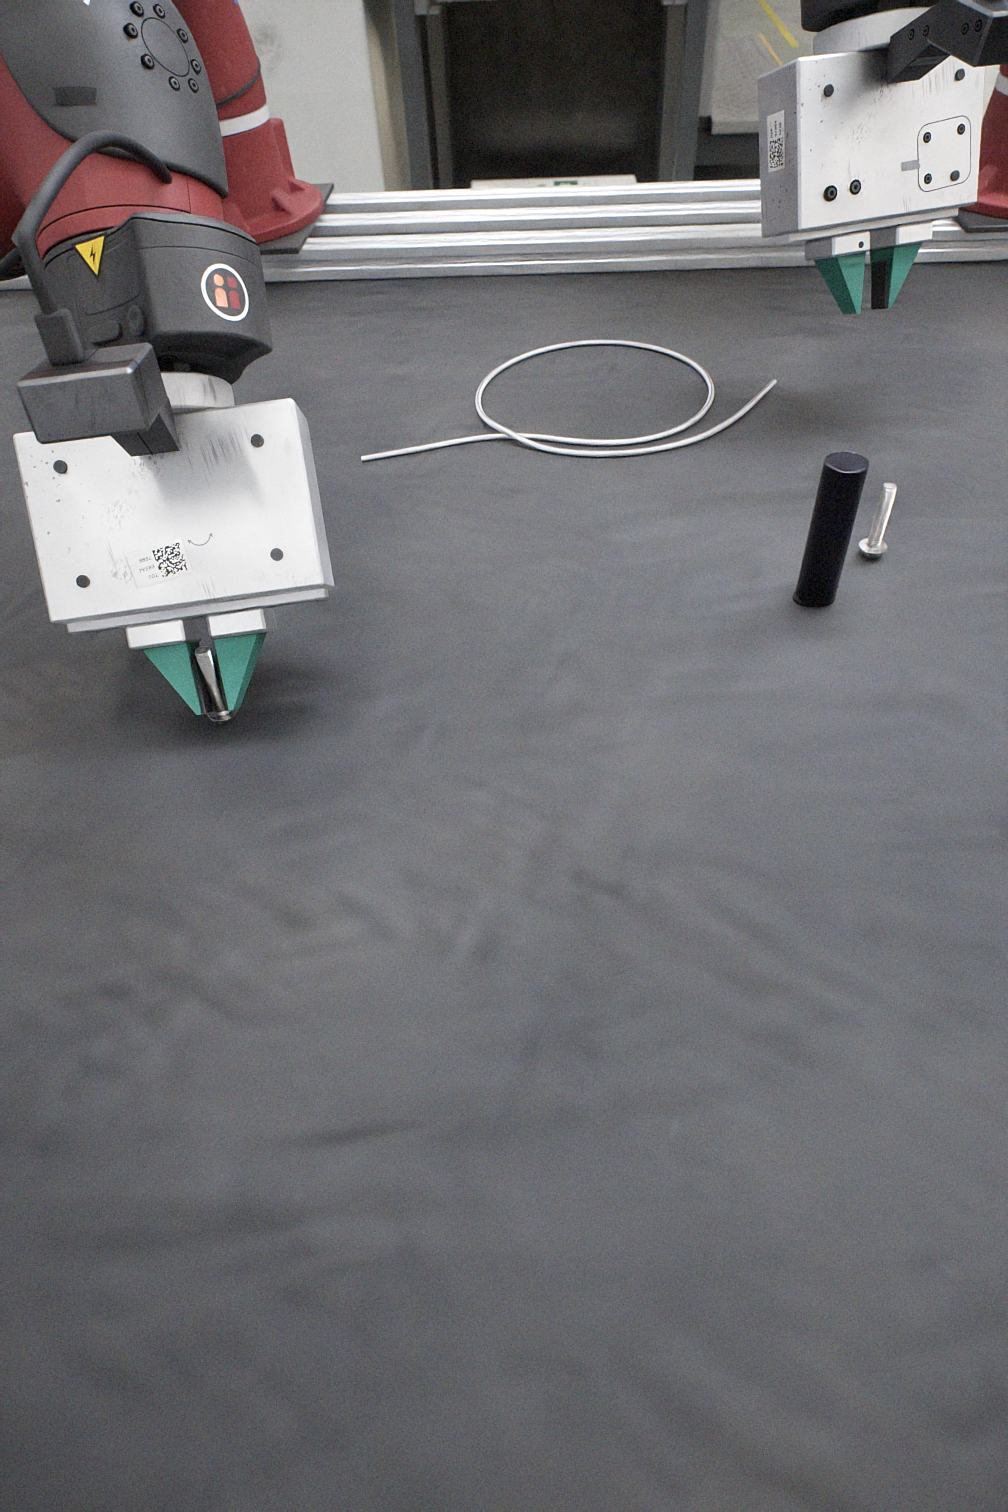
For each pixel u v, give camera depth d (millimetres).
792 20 5548
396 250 895
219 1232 316
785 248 886
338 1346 292
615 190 981
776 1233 309
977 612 526
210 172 429
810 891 402
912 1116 334
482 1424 276
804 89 542
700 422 691
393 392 745
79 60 394
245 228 887
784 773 449
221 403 445
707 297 852
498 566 576
